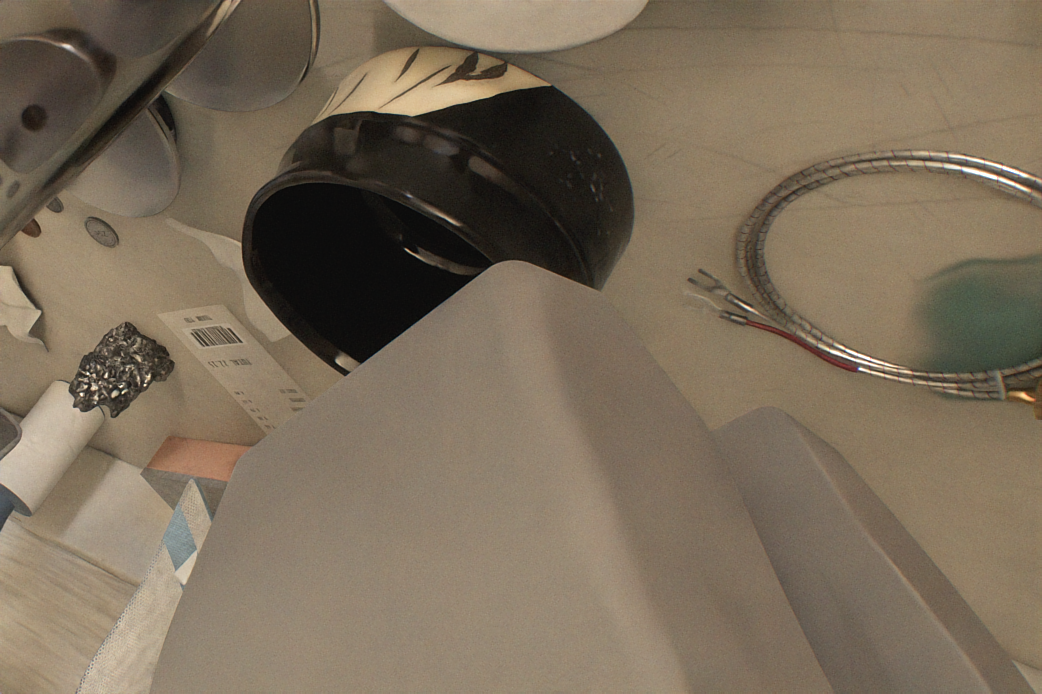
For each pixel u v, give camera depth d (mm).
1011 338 321
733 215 349
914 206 309
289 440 152
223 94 417
